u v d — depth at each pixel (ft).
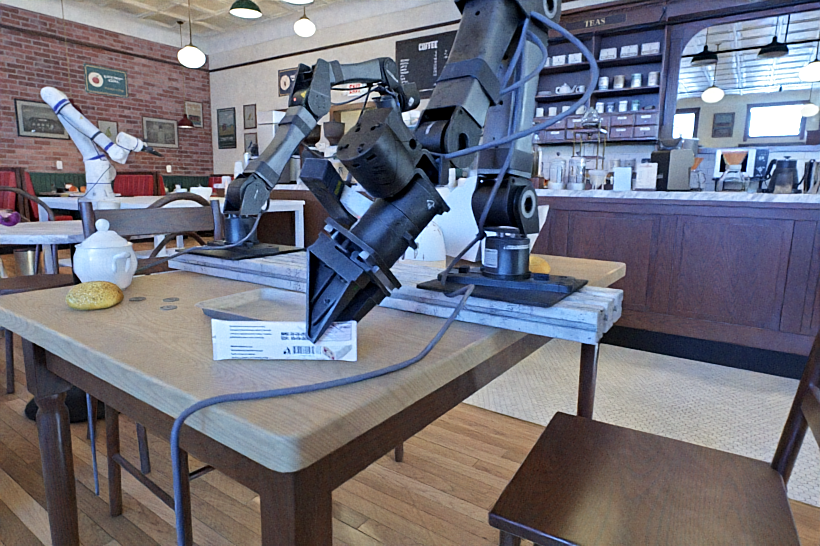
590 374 4.087
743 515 2.378
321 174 1.707
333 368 1.638
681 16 15.641
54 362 2.490
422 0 21.705
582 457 2.869
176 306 2.395
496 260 2.263
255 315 2.261
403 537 4.324
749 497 2.518
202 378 1.536
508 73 1.943
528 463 2.801
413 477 5.222
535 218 2.239
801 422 2.667
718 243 8.455
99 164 12.013
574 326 1.967
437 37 21.415
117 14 25.796
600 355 9.108
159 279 3.079
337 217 1.972
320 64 3.572
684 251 8.768
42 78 23.892
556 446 2.988
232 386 1.480
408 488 5.033
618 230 9.363
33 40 23.448
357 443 1.661
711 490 2.570
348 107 24.845
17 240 5.434
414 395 1.606
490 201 2.079
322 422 1.274
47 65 23.998
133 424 6.262
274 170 3.425
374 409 1.438
